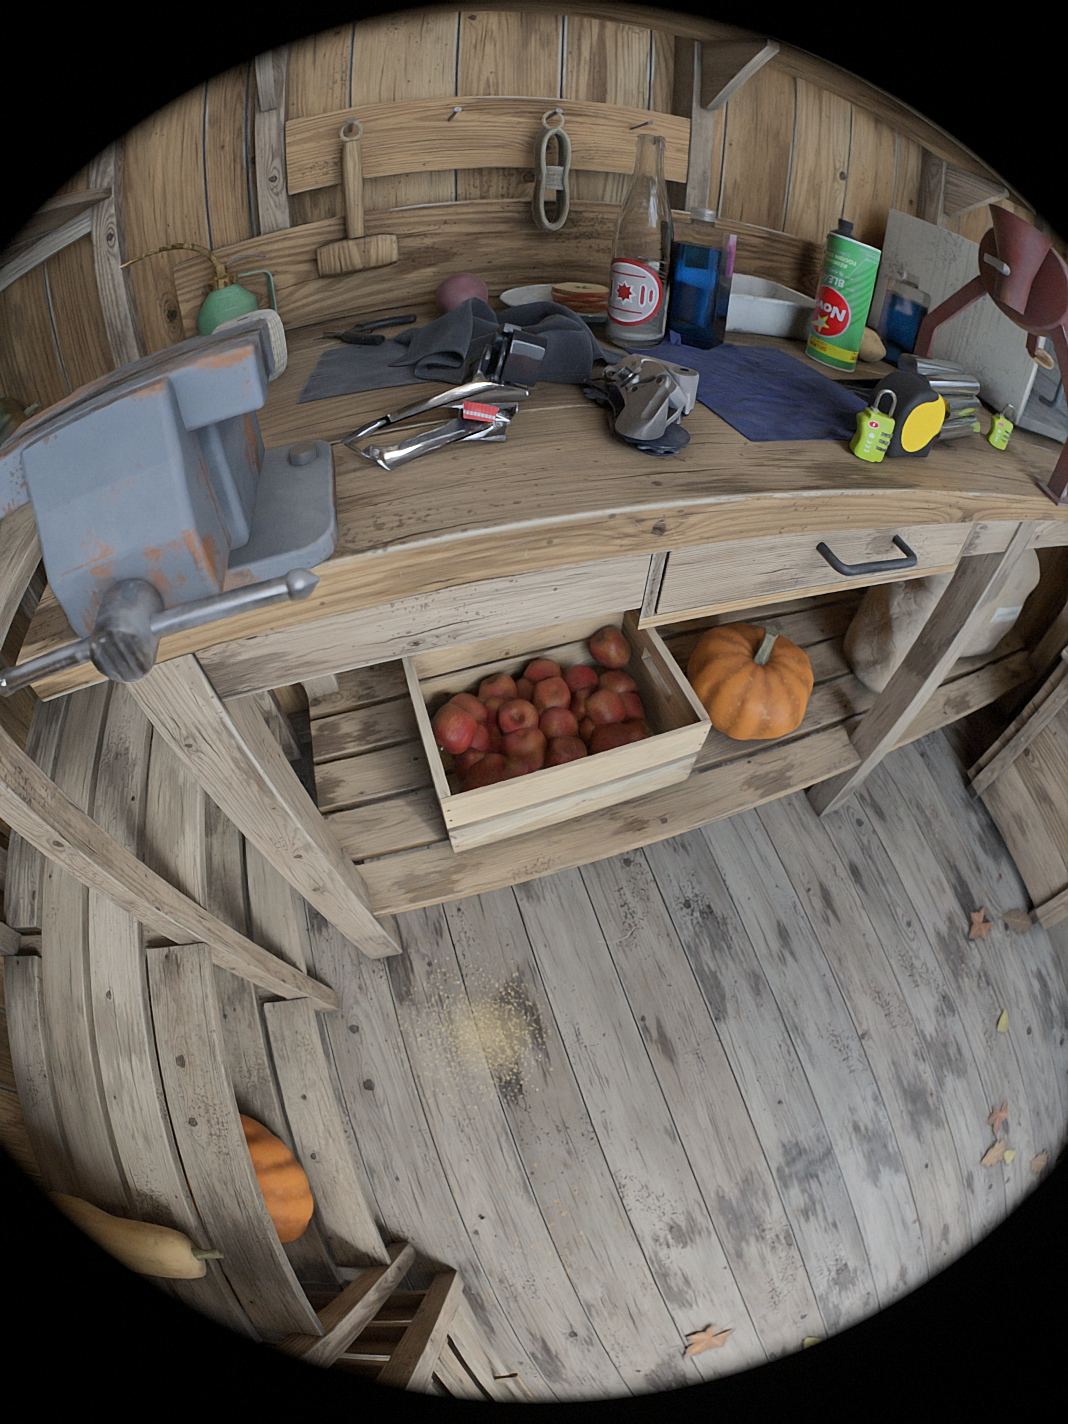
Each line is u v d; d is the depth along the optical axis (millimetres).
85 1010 407
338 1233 507
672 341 499
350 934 812
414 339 466
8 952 412
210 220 440
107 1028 401
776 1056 836
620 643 961
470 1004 920
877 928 979
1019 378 489
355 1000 902
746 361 493
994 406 564
